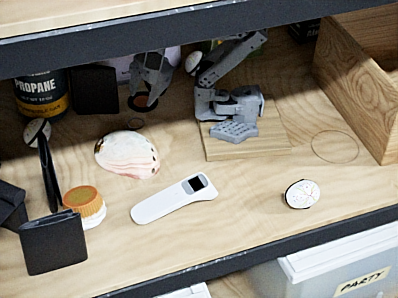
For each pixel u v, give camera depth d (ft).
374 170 3.640
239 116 3.702
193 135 3.797
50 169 3.334
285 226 3.314
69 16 1.971
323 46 4.013
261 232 3.278
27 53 1.987
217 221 3.320
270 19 2.272
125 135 3.621
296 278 3.674
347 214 3.399
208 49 4.252
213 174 3.567
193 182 3.328
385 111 3.488
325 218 3.364
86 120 3.858
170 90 4.101
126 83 4.125
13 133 3.750
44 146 3.228
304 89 4.163
